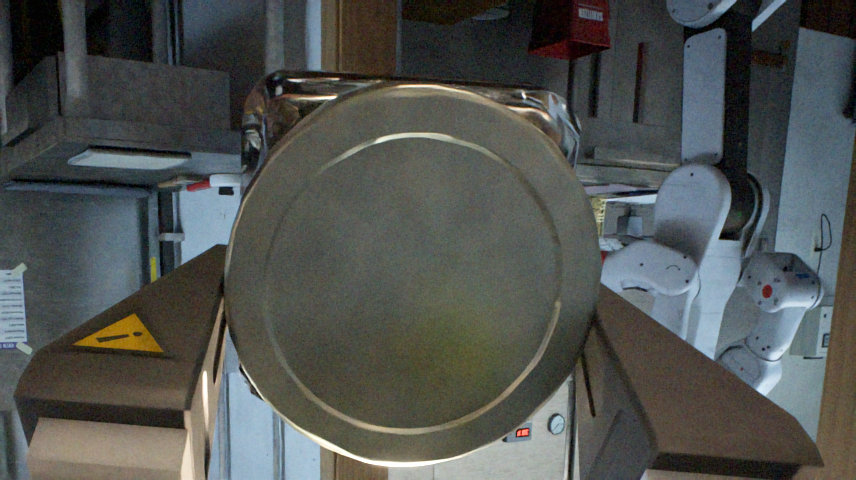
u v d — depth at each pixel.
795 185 3.708
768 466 0.132
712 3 1.786
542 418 3.269
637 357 0.153
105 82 1.738
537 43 2.759
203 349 0.144
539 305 0.161
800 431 0.137
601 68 3.048
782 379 3.919
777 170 3.635
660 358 0.153
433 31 2.734
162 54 2.326
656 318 1.852
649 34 3.121
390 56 1.735
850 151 3.841
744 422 0.138
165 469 0.128
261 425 2.183
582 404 0.168
